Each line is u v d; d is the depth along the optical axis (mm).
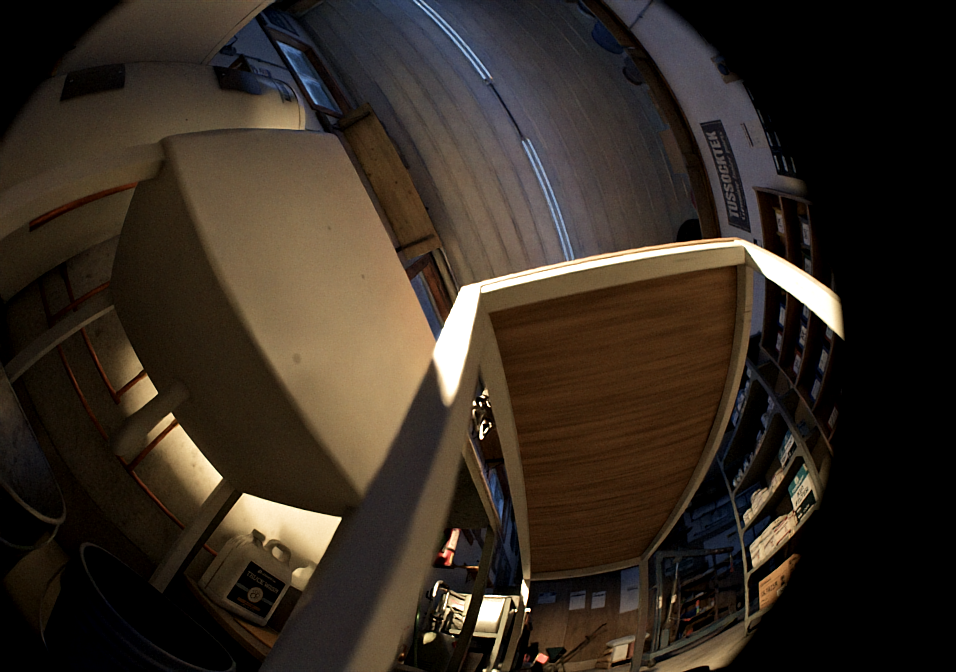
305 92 1422
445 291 3120
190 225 190
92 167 84
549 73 1390
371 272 409
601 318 274
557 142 1900
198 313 247
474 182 2509
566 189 2160
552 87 1496
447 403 145
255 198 245
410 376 450
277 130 276
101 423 419
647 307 238
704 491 2532
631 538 449
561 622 2739
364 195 433
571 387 335
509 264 2850
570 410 353
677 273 181
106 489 378
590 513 447
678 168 901
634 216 1932
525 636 1815
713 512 2052
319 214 330
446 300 2995
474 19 1166
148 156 139
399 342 440
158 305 278
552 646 2362
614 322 269
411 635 1229
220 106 326
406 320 472
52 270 281
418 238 2197
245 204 233
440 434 126
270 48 1070
